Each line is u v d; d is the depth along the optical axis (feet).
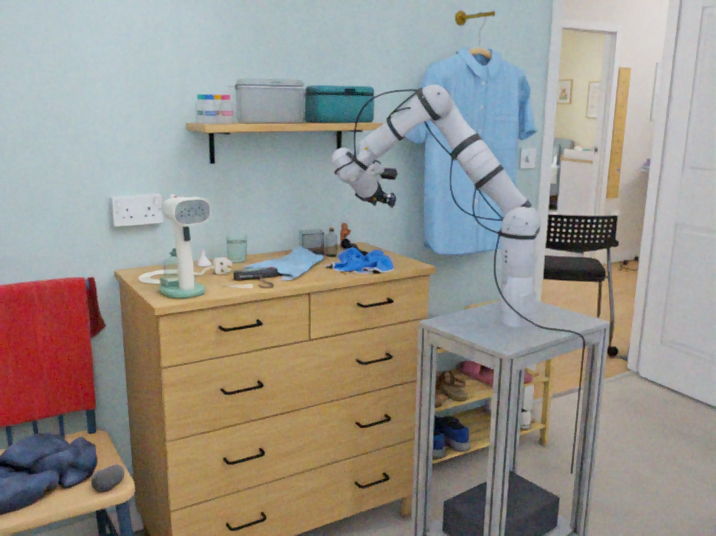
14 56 6.107
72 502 5.617
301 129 7.076
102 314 6.995
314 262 7.179
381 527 7.800
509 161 8.775
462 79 8.181
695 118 10.708
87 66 6.435
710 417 10.624
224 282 6.508
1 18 5.995
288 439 6.751
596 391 6.605
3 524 5.319
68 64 6.347
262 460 6.643
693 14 10.534
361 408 7.150
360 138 8.150
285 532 6.973
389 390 7.298
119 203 6.730
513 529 6.568
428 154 8.116
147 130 6.844
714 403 10.934
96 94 6.527
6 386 6.345
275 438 6.668
